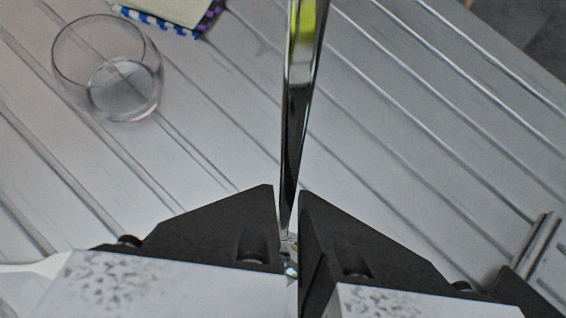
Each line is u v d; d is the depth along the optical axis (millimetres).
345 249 94
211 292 64
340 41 456
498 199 411
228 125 395
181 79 419
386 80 446
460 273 387
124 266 65
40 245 336
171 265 67
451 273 374
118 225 344
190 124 389
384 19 479
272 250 83
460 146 428
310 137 417
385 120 426
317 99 422
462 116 448
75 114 374
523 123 457
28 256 323
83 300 58
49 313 55
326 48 457
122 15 420
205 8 429
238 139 391
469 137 435
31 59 401
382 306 69
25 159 352
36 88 378
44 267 314
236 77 417
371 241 99
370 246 96
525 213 411
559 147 449
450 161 419
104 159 363
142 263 66
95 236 337
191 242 79
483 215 402
